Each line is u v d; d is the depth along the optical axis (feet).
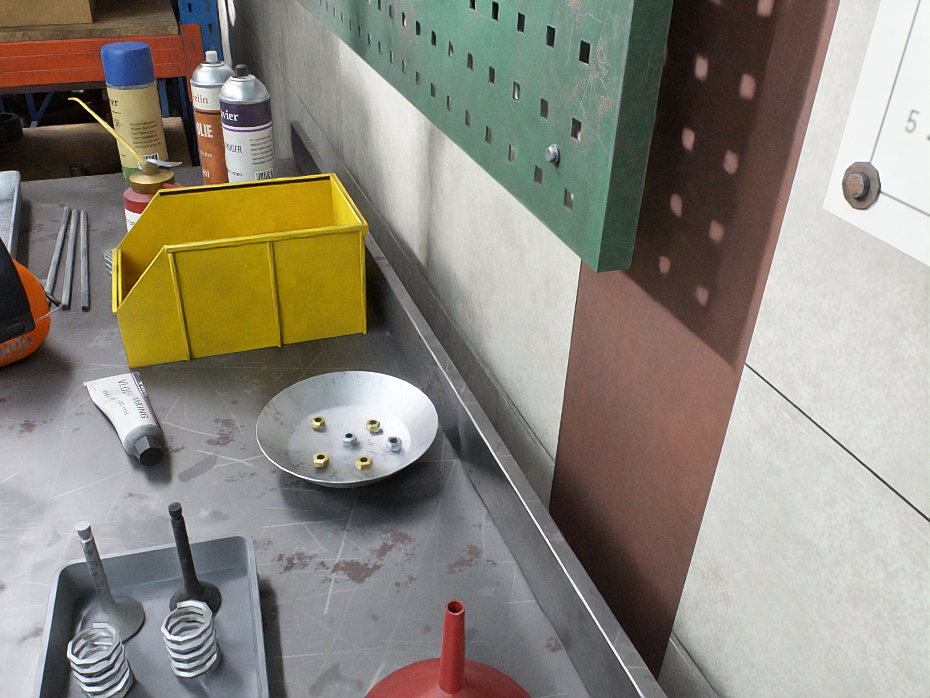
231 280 2.499
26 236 3.327
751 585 1.441
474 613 1.773
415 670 1.521
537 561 1.768
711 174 1.372
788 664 1.374
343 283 2.646
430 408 2.240
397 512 2.033
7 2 5.881
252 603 1.673
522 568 1.868
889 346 1.067
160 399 2.399
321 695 1.586
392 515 2.023
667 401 1.619
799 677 1.351
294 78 5.291
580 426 2.020
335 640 1.698
